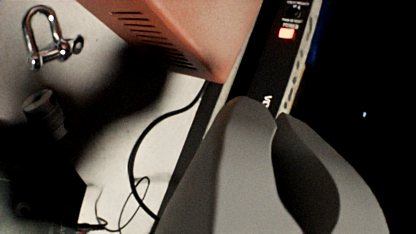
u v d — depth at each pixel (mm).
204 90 421
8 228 147
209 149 76
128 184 347
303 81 897
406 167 3003
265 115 108
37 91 215
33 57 187
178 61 278
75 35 231
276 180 109
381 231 68
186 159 413
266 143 83
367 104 3541
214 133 79
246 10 260
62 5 210
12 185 148
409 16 2806
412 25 2914
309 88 996
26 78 203
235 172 65
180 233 71
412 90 6170
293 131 105
